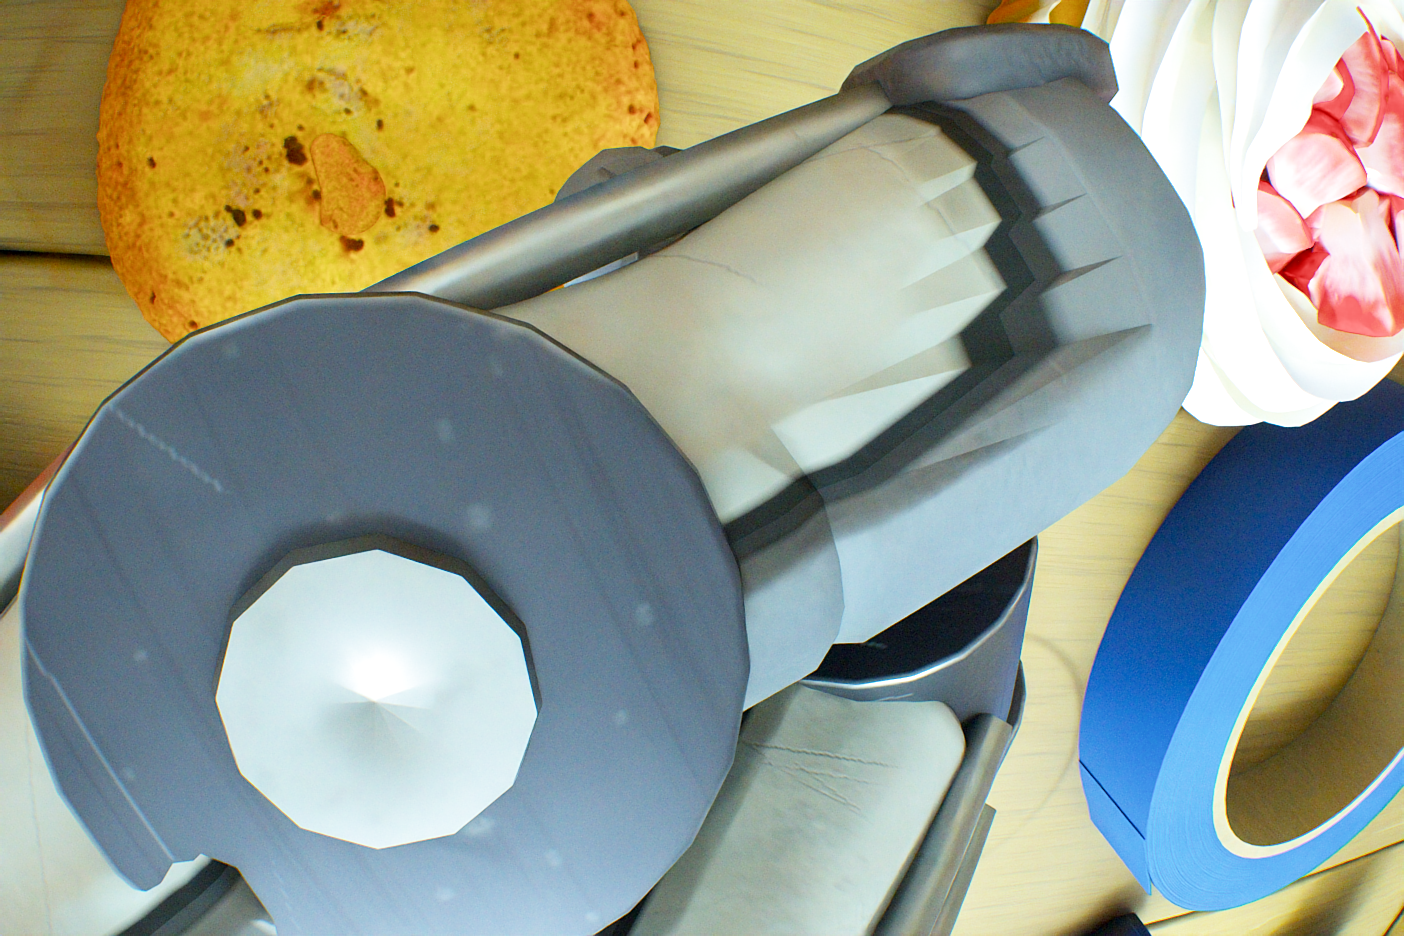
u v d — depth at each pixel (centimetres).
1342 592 16.4
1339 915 23.1
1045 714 15.4
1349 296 8.1
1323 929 23.1
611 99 10.0
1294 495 12.4
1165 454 13.9
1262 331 8.1
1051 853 17.0
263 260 9.7
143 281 9.7
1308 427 13.1
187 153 9.1
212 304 9.8
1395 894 24.3
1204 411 9.6
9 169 9.2
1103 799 15.3
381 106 9.4
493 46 9.4
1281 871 15.8
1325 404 9.8
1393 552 16.5
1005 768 15.7
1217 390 9.5
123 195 9.2
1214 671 12.6
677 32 10.4
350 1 8.9
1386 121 7.4
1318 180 7.4
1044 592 14.4
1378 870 22.7
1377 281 7.7
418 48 9.2
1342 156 7.1
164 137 9.0
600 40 9.8
